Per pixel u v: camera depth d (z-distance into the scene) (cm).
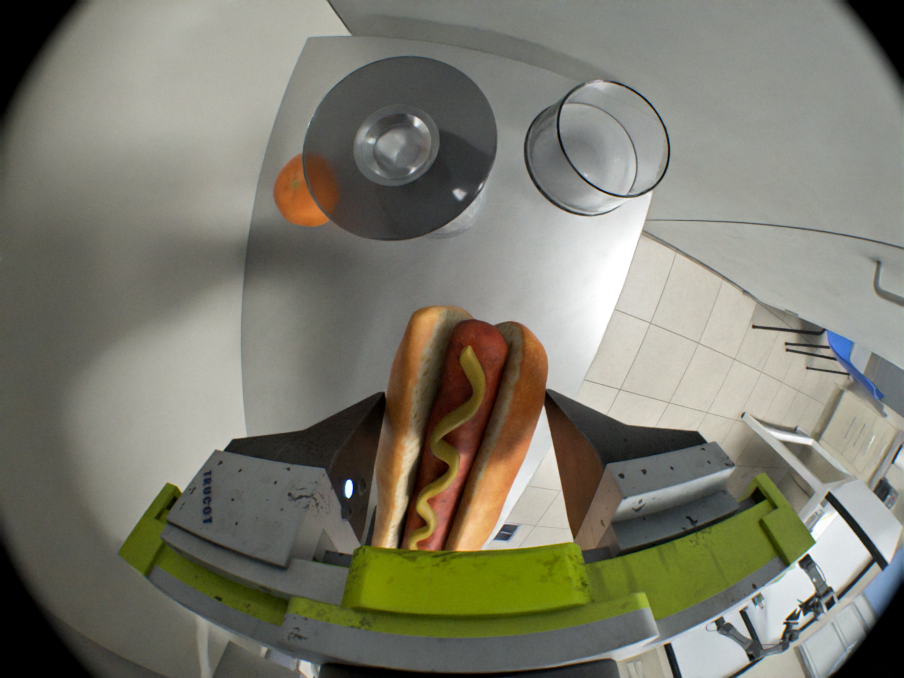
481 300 26.3
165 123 10.5
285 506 5.3
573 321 26.5
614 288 25.4
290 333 28.0
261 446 7.3
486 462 10.9
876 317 22.8
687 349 120.5
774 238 36.3
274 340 28.4
